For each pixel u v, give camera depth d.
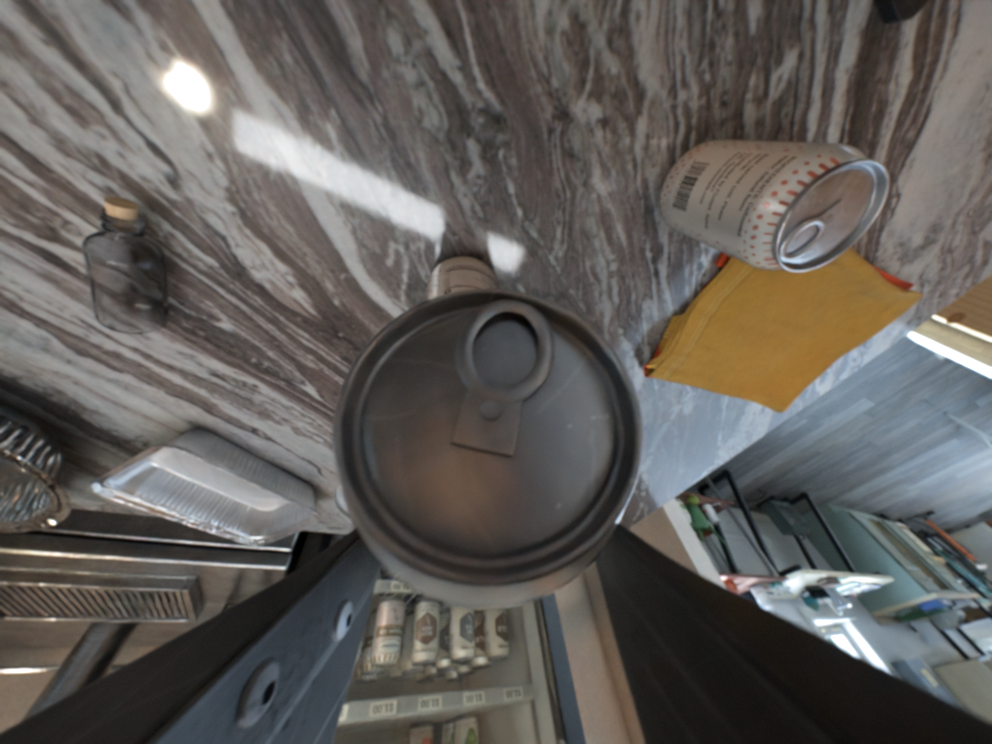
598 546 0.053
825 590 1.972
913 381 1.941
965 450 2.713
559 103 0.208
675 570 0.053
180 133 0.194
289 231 0.237
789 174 0.152
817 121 0.231
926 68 0.217
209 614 0.693
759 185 0.162
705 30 0.193
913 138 0.246
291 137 0.202
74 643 0.721
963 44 0.211
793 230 0.160
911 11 0.189
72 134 0.188
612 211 0.256
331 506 0.486
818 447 2.331
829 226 0.159
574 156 0.228
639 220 0.263
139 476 0.365
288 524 0.442
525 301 0.068
